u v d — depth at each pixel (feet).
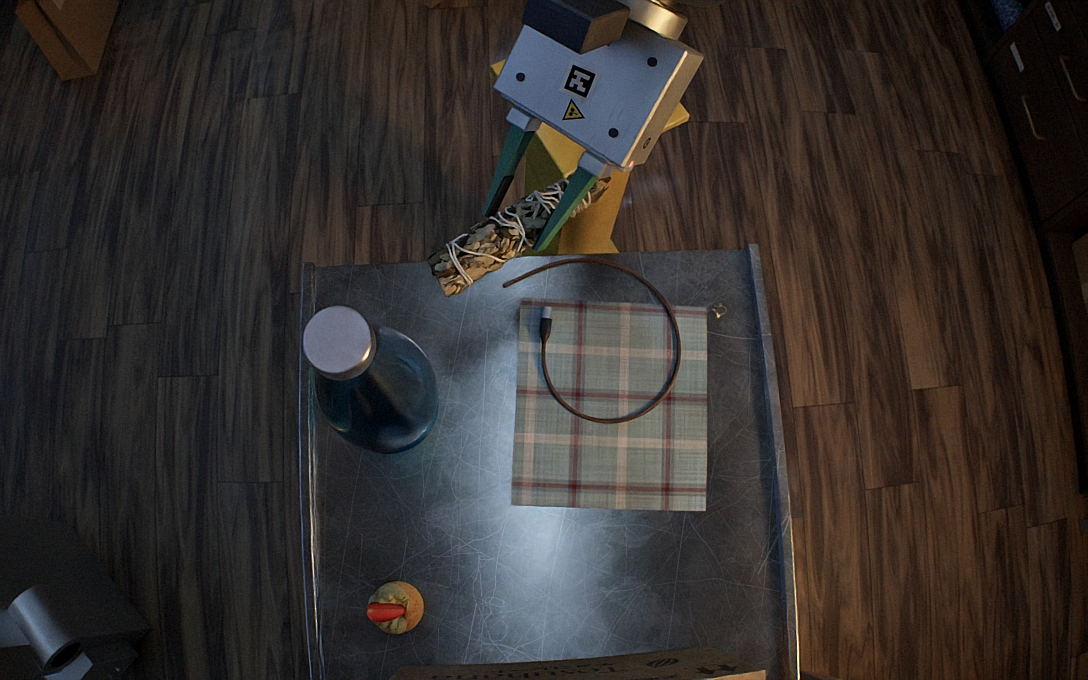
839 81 6.034
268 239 5.431
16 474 4.842
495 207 1.762
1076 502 5.125
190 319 5.243
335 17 5.993
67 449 4.928
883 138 5.903
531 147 3.248
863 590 4.918
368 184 5.576
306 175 5.580
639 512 2.452
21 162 5.551
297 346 5.227
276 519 4.901
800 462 5.154
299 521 4.907
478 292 2.627
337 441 2.471
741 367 2.595
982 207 5.789
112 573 4.710
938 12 6.376
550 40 1.525
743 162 5.757
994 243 5.703
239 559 4.810
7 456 4.873
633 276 2.666
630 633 2.344
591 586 2.382
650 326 2.607
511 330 2.597
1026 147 5.527
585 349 2.577
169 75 5.806
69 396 5.037
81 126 5.656
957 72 6.176
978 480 5.156
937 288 5.559
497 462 2.477
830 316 5.451
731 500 2.472
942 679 4.735
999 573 4.961
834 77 6.042
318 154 5.630
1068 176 4.988
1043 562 4.987
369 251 5.435
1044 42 4.986
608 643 2.333
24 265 5.297
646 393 2.545
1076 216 5.106
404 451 2.473
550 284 2.645
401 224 5.499
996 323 5.507
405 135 5.697
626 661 2.182
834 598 4.900
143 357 5.150
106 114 5.692
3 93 5.750
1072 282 5.331
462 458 2.476
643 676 1.899
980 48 6.196
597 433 2.503
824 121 5.909
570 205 1.654
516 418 2.506
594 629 2.344
